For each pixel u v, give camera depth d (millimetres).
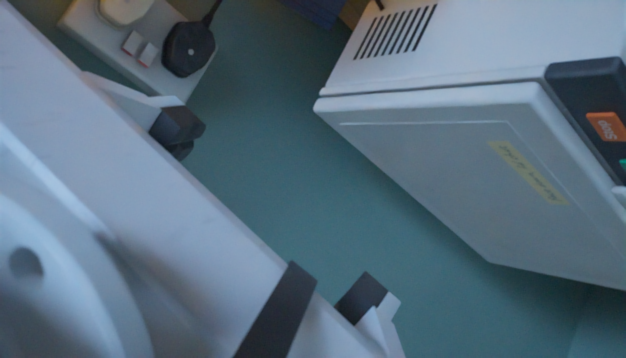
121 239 107
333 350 120
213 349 103
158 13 611
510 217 665
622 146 474
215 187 700
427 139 580
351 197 834
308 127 781
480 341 1039
